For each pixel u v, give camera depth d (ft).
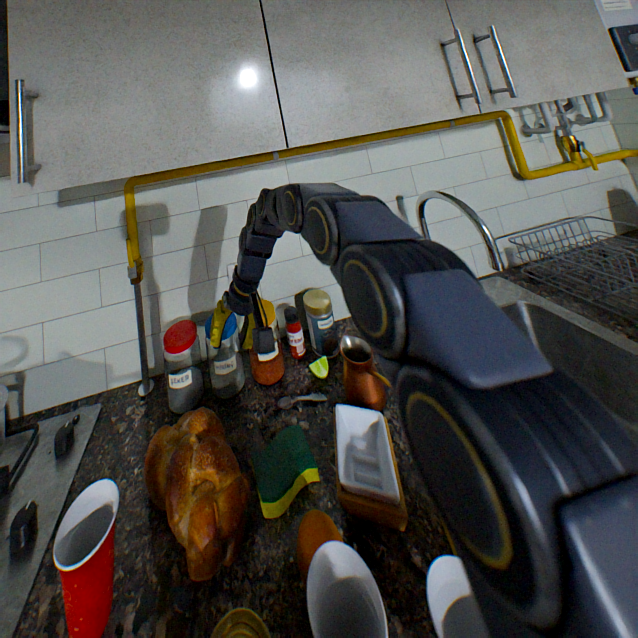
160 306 2.247
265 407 1.775
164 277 2.291
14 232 2.199
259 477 1.368
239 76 1.615
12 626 1.078
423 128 2.736
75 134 1.427
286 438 1.517
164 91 1.535
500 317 0.386
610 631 0.204
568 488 0.255
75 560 1.134
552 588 0.224
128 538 1.281
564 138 3.019
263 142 1.561
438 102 1.775
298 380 1.923
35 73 1.456
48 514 1.402
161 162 1.462
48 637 1.050
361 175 2.705
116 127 1.463
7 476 1.536
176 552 1.214
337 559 0.948
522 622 0.245
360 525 1.205
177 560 1.190
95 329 2.154
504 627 0.256
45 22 1.513
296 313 2.165
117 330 2.174
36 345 2.082
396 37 1.823
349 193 0.720
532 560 0.233
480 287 0.430
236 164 2.410
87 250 2.248
